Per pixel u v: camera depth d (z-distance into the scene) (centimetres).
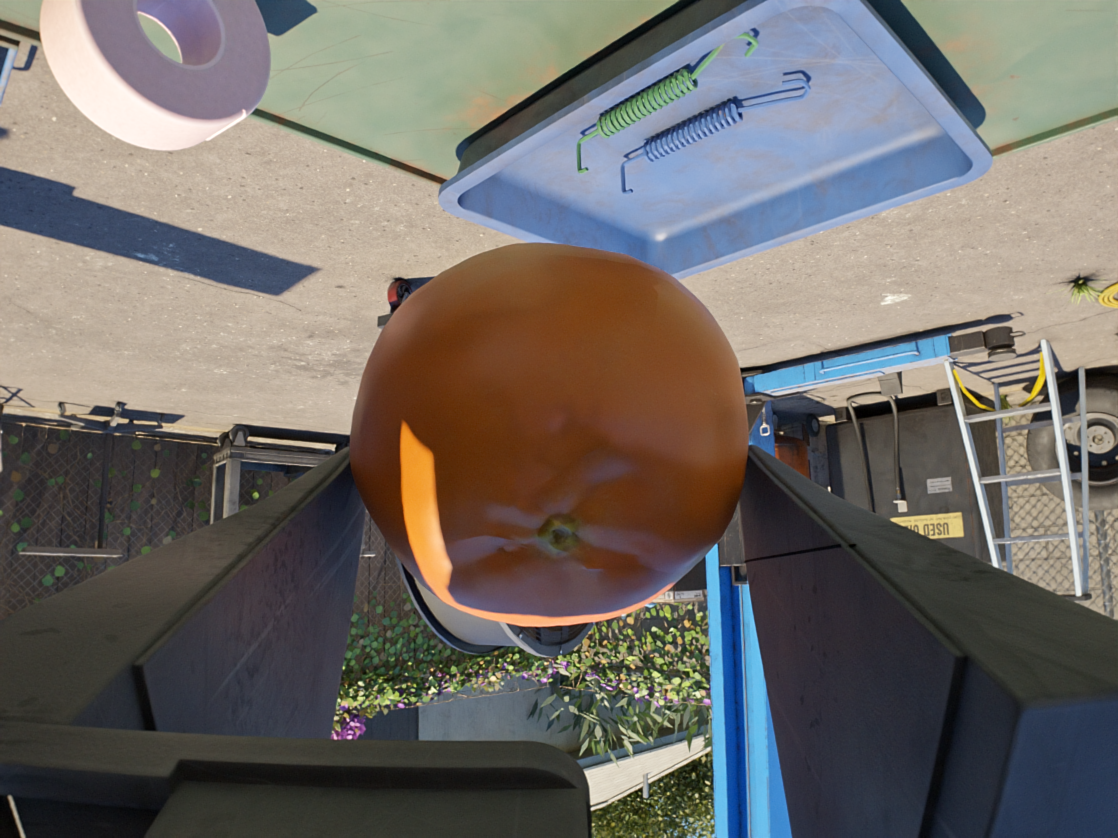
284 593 9.5
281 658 9.4
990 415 351.3
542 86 31.9
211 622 7.6
